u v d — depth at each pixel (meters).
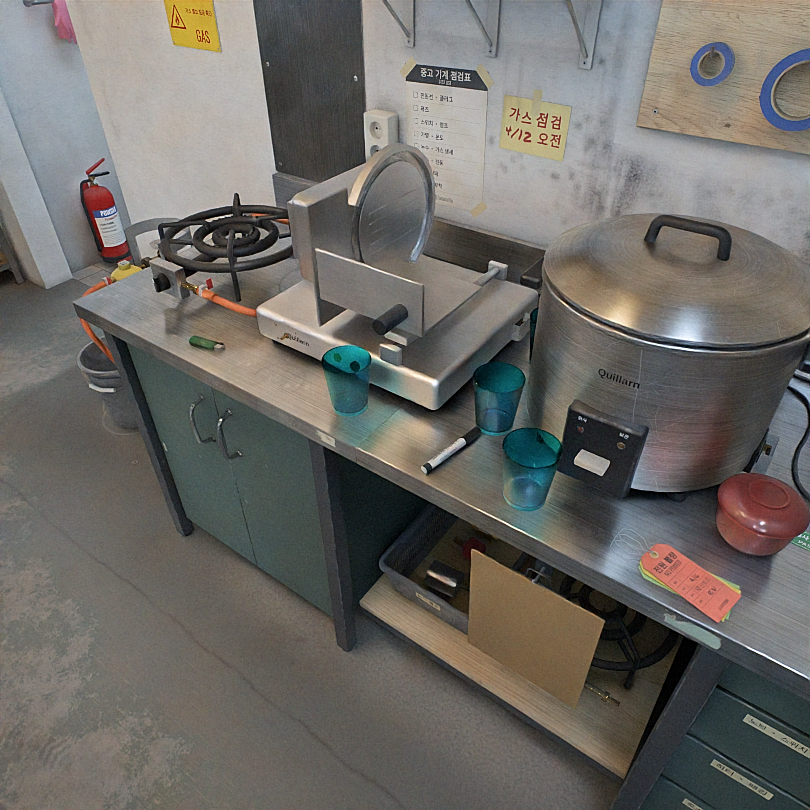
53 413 2.478
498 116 1.319
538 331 0.958
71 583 1.866
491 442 1.058
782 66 0.950
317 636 1.724
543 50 1.197
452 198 1.492
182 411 1.551
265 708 1.574
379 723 1.542
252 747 1.502
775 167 1.073
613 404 0.850
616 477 0.894
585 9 1.119
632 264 0.839
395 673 1.640
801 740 0.887
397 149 1.139
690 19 1.021
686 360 0.769
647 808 1.230
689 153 1.141
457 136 1.399
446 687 1.610
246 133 1.789
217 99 1.787
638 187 1.225
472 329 1.173
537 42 1.196
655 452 0.867
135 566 1.910
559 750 1.489
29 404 2.524
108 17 1.879
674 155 1.157
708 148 1.118
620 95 1.158
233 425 1.425
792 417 1.099
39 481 2.192
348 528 1.493
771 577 0.845
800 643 0.771
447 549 1.725
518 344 1.284
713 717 0.972
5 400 2.546
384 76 1.430
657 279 0.807
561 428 0.944
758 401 0.823
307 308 1.238
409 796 1.417
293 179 1.752
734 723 0.951
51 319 3.028
